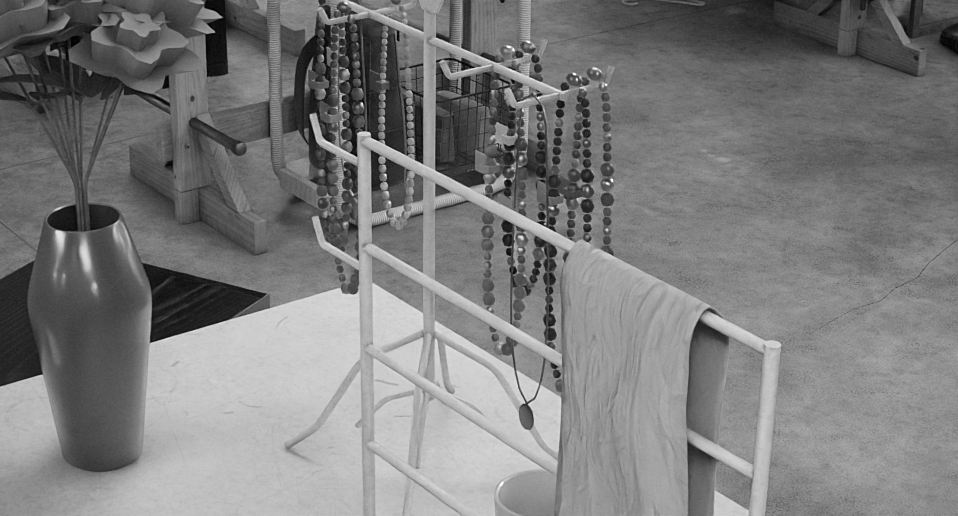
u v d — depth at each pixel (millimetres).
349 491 1944
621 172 5245
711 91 5875
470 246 4774
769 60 6168
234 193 4733
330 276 4600
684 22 6526
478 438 2048
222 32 4864
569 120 5613
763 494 1144
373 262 4678
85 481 1948
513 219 1279
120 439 1954
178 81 4713
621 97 5807
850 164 5335
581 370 1242
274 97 4906
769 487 3734
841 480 3760
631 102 5767
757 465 1137
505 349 1858
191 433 2046
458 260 4696
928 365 4218
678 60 6145
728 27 6486
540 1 6718
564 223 4916
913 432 3939
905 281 4625
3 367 2515
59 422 1950
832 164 5332
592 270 1212
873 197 5115
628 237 4841
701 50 6246
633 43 6298
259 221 4675
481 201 1304
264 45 6221
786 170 5283
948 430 3947
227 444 2026
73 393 1915
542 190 1754
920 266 4708
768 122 5633
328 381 2160
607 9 6646
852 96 5865
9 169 5204
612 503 1251
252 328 2279
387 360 1456
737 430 3943
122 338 1896
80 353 1888
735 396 4078
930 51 6308
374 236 4821
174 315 2669
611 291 1197
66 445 1961
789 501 3687
